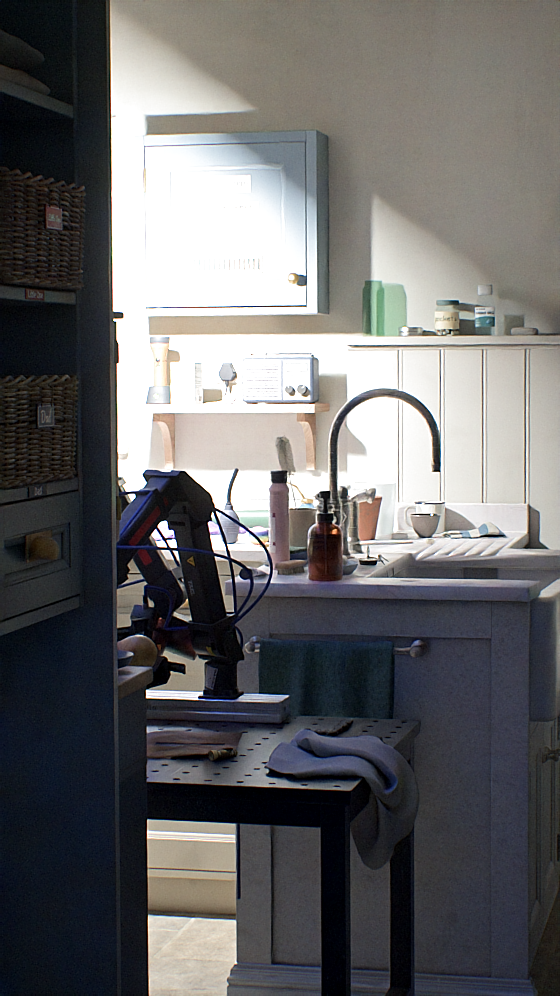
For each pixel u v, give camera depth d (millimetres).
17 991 2938
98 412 2857
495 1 5317
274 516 4337
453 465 5356
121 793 2963
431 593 4036
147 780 3181
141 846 3064
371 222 5425
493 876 4060
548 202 5319
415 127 5384
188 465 5578
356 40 5404
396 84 5388
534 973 4505
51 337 2839
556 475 5298
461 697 4060
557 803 4793
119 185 5573
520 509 5303
